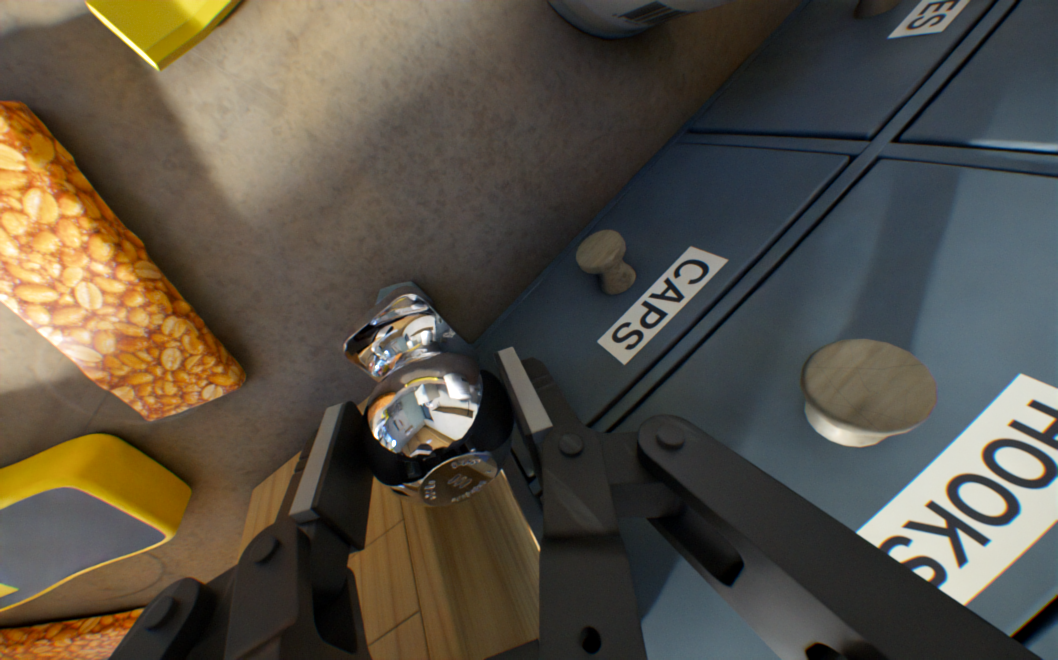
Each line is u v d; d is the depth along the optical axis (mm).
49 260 86
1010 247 67
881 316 79
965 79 90
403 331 113
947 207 79
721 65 165
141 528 132
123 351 107
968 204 76
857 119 109
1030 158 72
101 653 182
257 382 151
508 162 147
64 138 84
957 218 77
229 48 90
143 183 98
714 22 150
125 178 95
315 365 160
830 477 71
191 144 98
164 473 147
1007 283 65
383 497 130
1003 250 68
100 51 79
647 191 164
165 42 77
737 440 87
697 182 146
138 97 87
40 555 117
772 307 99
